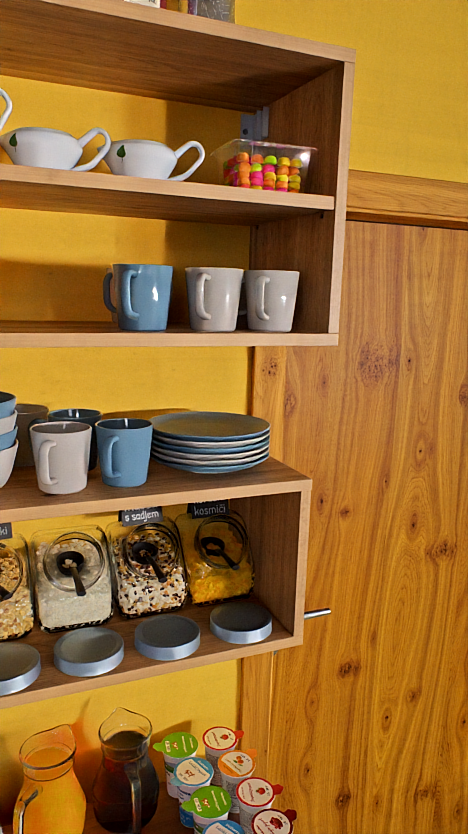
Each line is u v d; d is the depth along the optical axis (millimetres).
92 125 1040
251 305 956
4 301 1041
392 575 1639
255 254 1165
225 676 1362
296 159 932
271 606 1125
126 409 1159
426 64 1258
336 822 1738
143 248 1113
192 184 827
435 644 1751
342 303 1420
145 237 1110
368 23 1193
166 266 863
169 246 1130
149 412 1177
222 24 799
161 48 847
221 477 997
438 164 1316
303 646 1571
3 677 887
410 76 1250
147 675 957
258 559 1165
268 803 1118
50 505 847
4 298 1040
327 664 1613
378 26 1202
